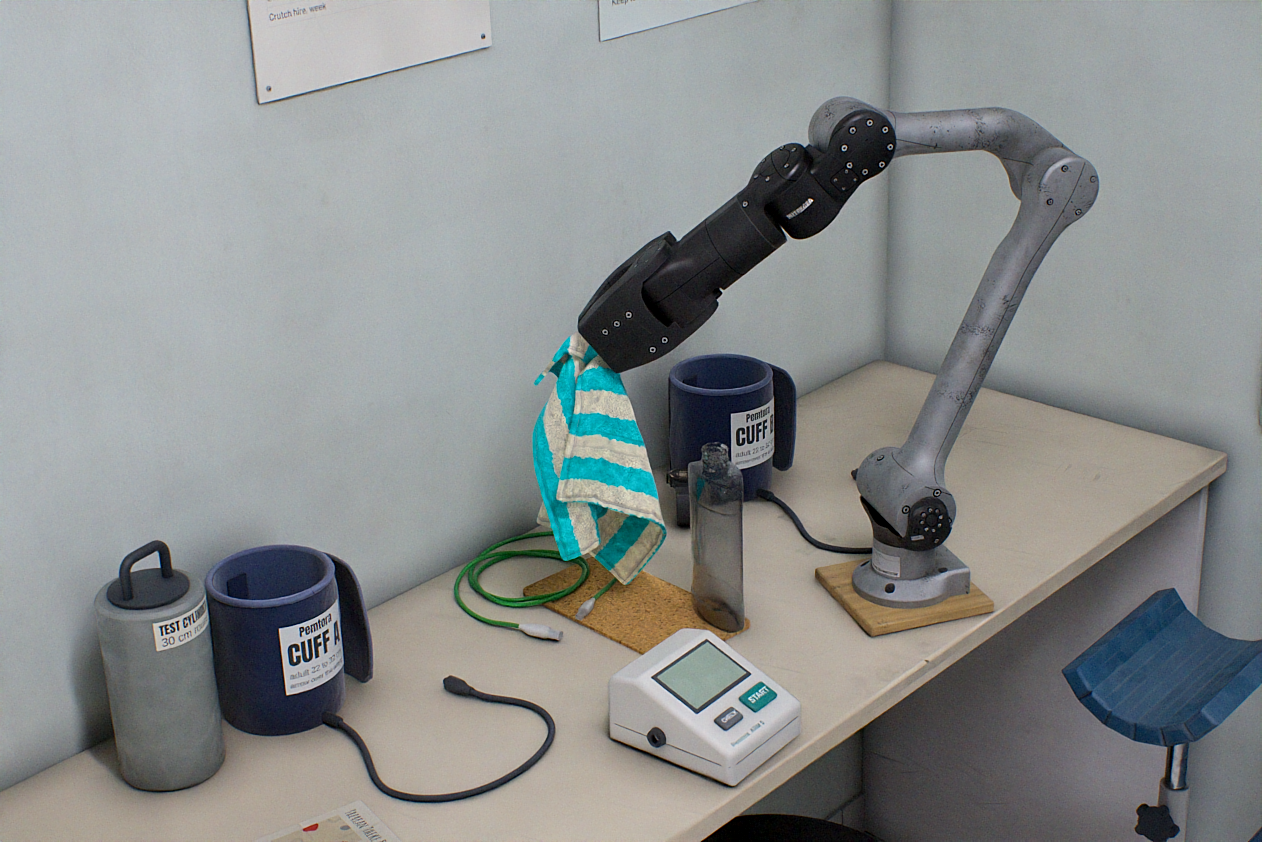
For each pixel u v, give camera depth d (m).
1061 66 2.378
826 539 2.184
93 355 1.733
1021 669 2.662
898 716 2.845
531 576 2.122
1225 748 2.527
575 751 1.800
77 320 1.712
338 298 1.932
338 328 1.942
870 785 2.928
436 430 2.080
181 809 1.732
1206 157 2.287
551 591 2.080
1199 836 2.598
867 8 2.478
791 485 2.317
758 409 2.241
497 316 2.108
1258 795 2.515
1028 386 2.558
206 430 1.848
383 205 1.947
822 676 1.910
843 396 2.566
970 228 2.542
